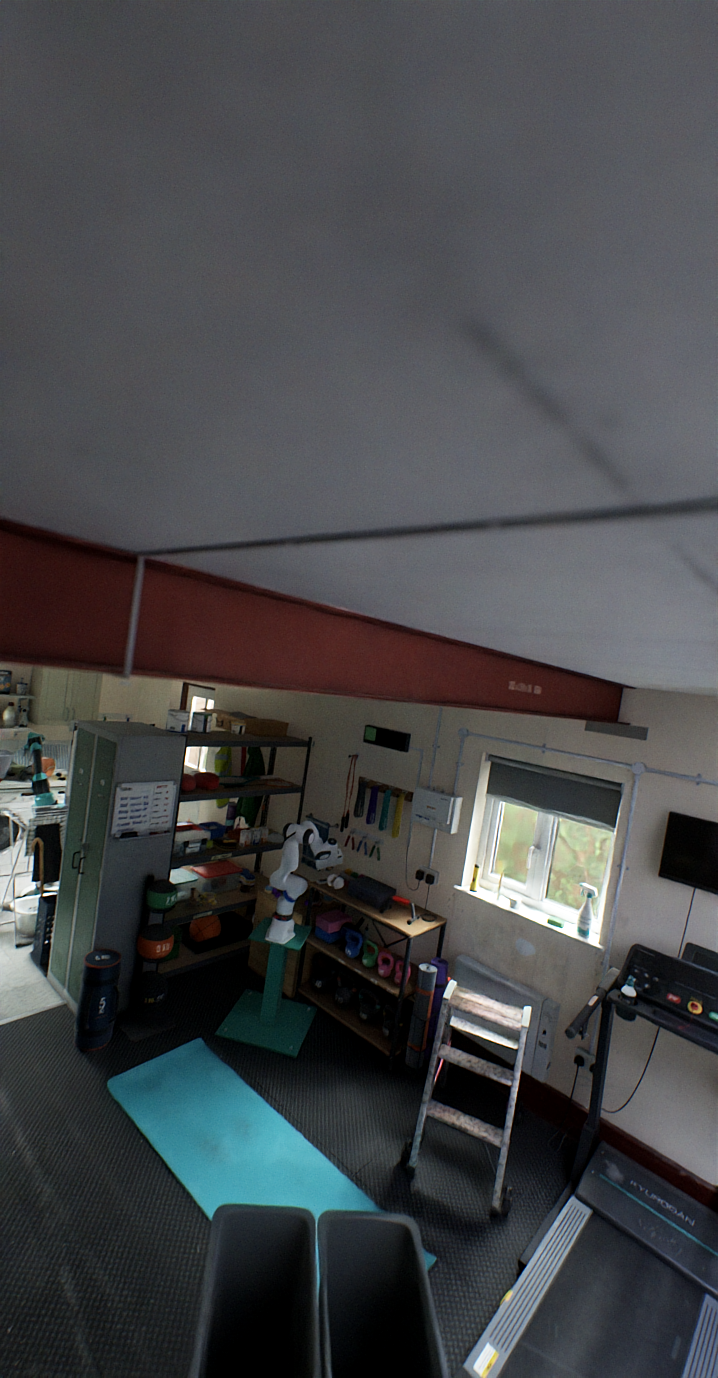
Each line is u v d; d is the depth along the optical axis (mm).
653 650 1259
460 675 1842
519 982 3375
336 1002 3842
